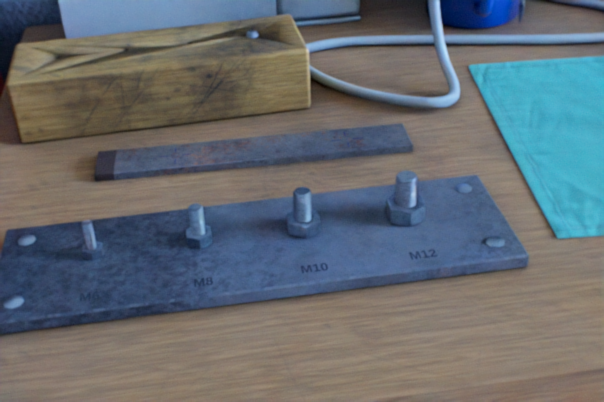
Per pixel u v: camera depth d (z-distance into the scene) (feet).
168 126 1.839
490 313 1.274
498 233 1.401
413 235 1.407
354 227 1.435
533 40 2.106
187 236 1.400
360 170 1.645
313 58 2.114
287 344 1.237
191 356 1.225
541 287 1.320
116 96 1.771
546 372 1.174
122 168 1.662
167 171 1.658
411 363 1.192
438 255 1.357
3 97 2.005
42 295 1.317
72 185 1.647
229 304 1.314
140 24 2.226
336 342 1.236
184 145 1.730
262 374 1.187
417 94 1.915
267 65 1.795
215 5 2.227
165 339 1.258
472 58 2.067
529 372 1.172
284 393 1.155
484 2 2.059
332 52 2.140
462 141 1.722
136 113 1.802
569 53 2.064
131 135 1.812
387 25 2.277
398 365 1.190
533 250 1.401
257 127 1.816
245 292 1.305
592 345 1.206
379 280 1.331
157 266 1.367
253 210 1.494
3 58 2.484
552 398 1.202
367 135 1.729
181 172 1.663
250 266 1.356
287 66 1.805
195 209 1.374
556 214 1.482
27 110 1.753
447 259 1.347
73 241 1.438
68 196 1.614
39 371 1.213
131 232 1.453
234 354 1.224
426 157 1.675
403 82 1.971
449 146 1.708
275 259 1.368
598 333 1.226
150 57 1.794
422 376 1.170
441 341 1.227
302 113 1.862
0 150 1.782
